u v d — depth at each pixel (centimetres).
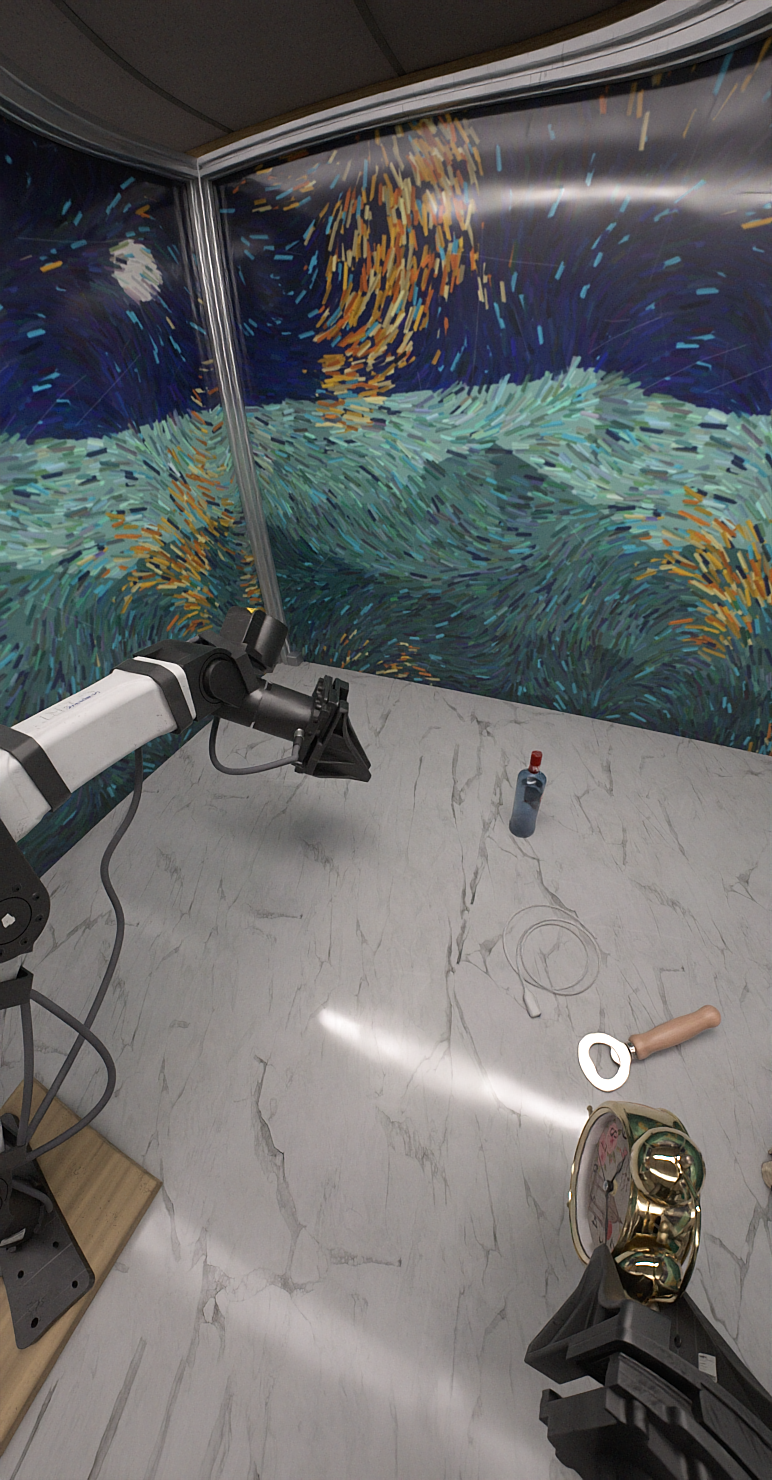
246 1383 24.8
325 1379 25.2
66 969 53.7
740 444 54.3
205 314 66.4
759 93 32.4
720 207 39.2
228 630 47.1
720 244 41.6
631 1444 10.7
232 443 79.9
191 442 72.6
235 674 43.2
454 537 78.6
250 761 84.1
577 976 52.0
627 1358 11.8
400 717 92.6
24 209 37.6
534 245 49.2
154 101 87.7
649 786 75.0
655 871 62.3
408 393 66.8
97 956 55.3
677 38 31.1
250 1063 45.9
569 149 40.8
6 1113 38.0
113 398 57.8
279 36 74.5
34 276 42.0
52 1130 38.1
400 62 84.0
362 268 57.6
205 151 112.1
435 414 67.4
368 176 49.4
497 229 49.4
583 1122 40.4
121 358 56.7
